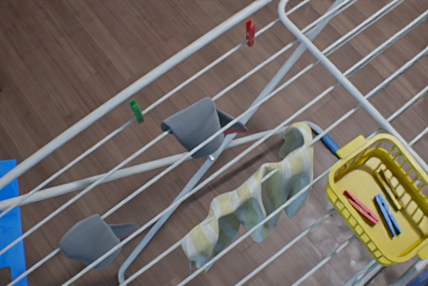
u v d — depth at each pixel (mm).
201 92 1979
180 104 1966
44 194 1031
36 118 1968
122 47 2055
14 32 2100
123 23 2091
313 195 1837
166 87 1991
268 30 2058
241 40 2047
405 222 889
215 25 2073
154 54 2039
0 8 2144
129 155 1908
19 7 2141
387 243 878
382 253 807
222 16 2086
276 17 2077
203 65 2016
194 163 1890
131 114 1960
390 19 2061
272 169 936
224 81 1991
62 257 1793
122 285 875
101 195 1862
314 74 1990
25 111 1980
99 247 925
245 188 922
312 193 1840
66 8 2127
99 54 2049
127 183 1874
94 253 925
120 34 2075
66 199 1861
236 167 1880
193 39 2055
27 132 1951
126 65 2028
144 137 1928
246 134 1919
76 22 2102
